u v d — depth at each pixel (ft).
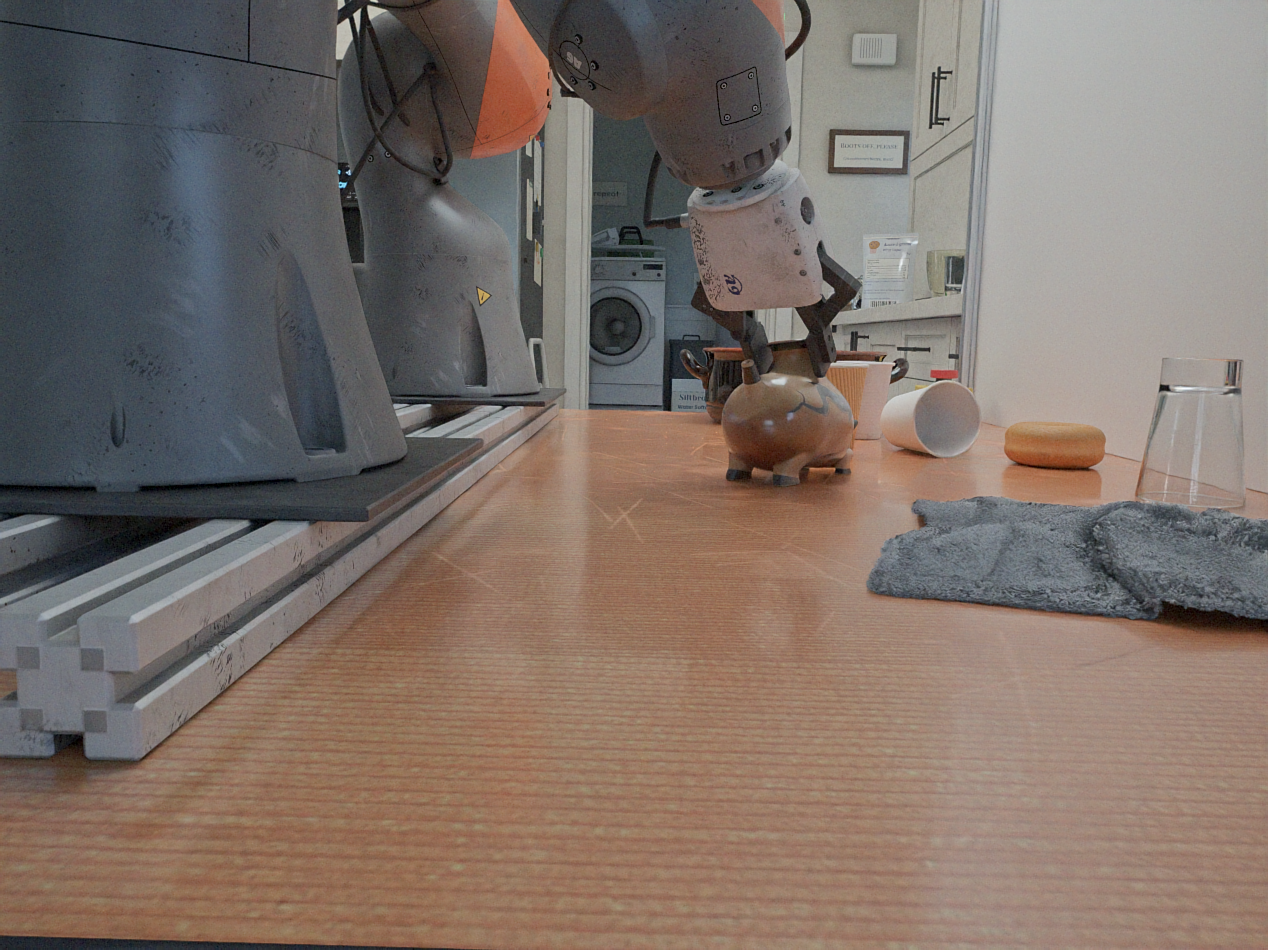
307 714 1.013
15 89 1.458
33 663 0.877
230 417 1.482
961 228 9.104
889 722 1.026
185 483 1.438
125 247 1.456
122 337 1.441
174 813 0.800
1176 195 3.256
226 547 1.159
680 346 23.664
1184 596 1.423
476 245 3.764
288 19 1.556
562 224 14.612
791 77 14.187
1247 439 2.840
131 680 0.914
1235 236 2.922
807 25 2.314
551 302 14.764
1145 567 1.554
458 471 2.431
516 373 3.849
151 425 1.433
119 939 0.639
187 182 1.489
